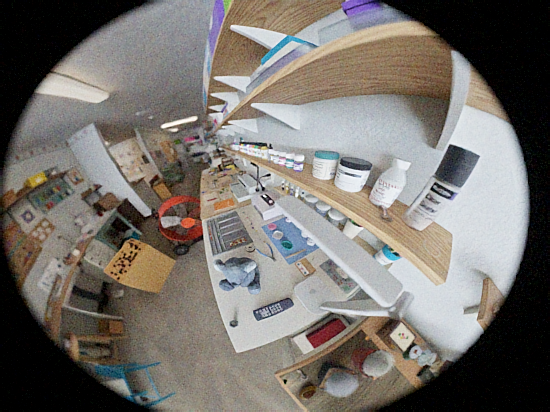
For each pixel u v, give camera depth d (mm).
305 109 325
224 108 538
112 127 1094
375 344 124
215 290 390
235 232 658
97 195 1127
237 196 922
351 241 158
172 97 1138
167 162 3534
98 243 725
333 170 293
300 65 85
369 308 104
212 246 583
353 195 239
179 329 552
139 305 659
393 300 71
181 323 607
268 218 722
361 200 220
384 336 123
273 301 346
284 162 427
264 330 255
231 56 228
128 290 772
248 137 919
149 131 2494
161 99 1060
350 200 225
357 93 152
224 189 1147
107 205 1165
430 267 73
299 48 88
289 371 116
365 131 209
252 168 1189
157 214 1032
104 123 799
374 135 195
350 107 202
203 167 5001
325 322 505
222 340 521
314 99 249
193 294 874
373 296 89
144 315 581
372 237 307
